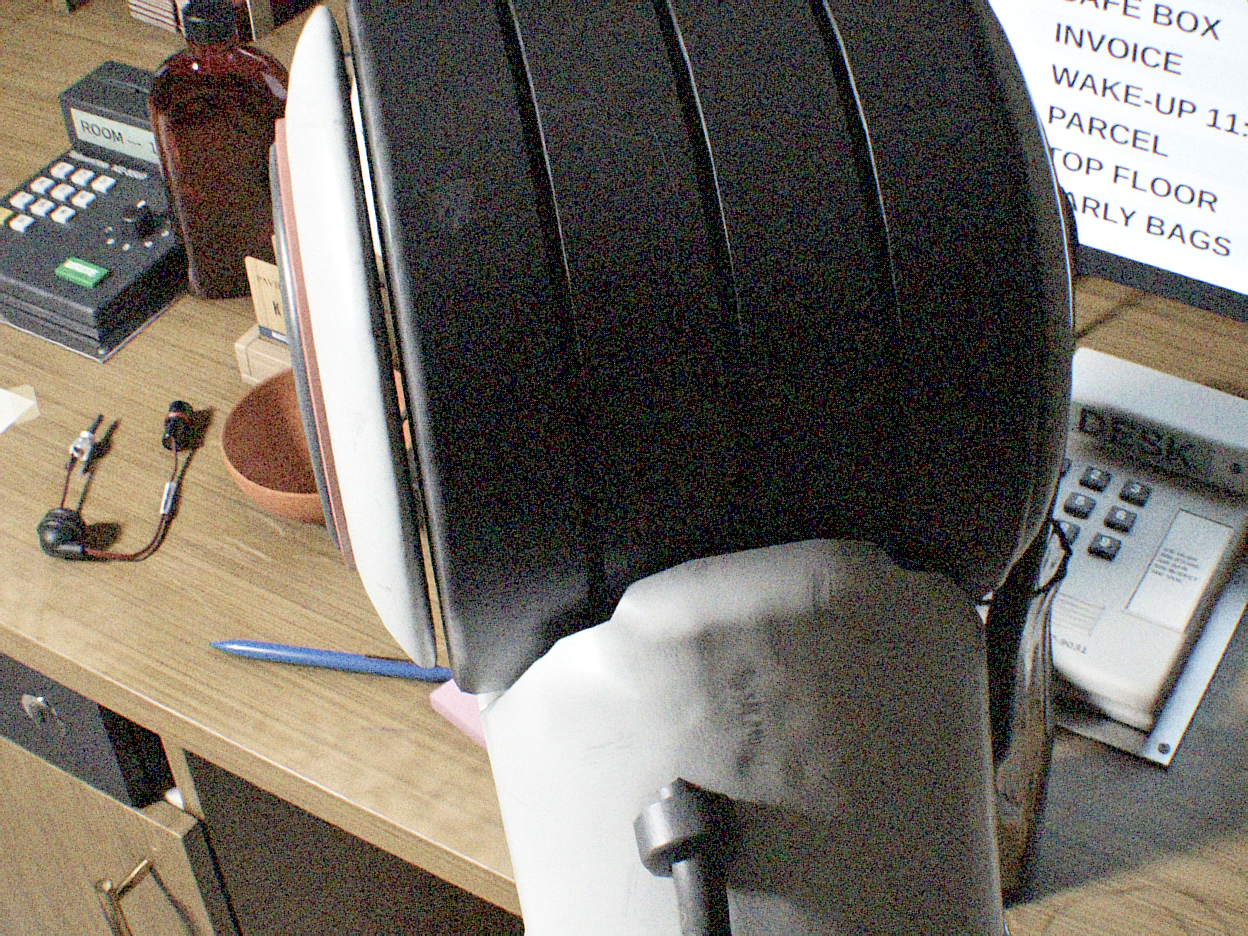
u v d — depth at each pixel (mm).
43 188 1362
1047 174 238
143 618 1083
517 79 233
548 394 227
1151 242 1070
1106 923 897
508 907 957
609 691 242
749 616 239
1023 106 238
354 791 984
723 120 230
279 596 1091
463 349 225
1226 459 1048
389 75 232
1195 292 1075
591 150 228
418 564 241
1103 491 1070
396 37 235
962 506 244
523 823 258
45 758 1225
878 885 247
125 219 1304
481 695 287
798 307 229
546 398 227
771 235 228
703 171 230
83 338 1275
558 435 229
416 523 244
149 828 1199
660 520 236
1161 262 1074
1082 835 937
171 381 1240
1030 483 244
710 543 240
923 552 249
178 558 1118
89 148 1399
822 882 246
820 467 236
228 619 1080
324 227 233
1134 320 1233
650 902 246
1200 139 1013
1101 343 1217
